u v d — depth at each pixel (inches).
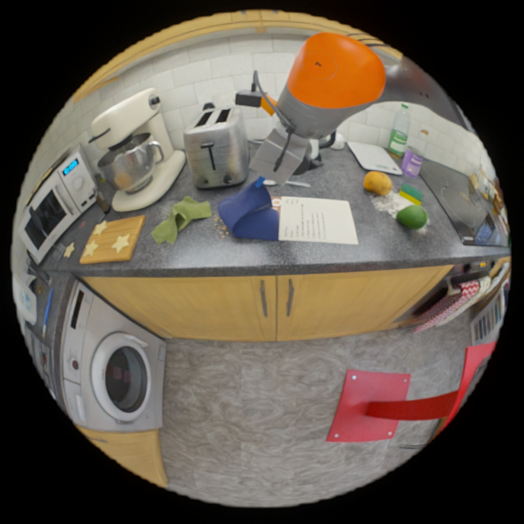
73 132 21.52
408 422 29.25
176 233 19.23
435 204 20.86
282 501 18.21
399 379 37.44
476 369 7.86
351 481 20.33
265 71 20.68
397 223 19.02
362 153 26.29
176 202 22.72
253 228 18.40
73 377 15.13
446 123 19.78
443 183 23.72
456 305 23.07
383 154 26.55
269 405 38.86
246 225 18.36
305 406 38.03
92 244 19.27
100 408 17.97
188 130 17.99
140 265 17.98
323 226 19.12
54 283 17.37
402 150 25.54
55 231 20.70
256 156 11.81
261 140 30.53
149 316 32.04
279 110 10.17
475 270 20.20
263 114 27.01
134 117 16.48
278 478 26.02
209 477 25.82
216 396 40.44
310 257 17.31
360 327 37.17
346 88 6.80
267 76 21.43
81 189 21.86
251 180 23.89
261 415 37.51
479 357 8.70
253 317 29.93
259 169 12.57
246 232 18.64
